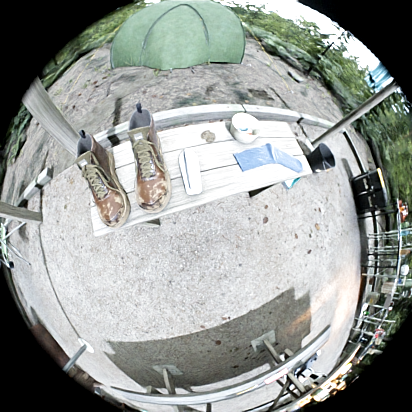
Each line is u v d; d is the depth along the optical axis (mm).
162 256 784
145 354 574
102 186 303
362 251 1261
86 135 243
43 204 578
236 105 995
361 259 1234
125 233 759
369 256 1339
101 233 347
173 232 824
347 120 669
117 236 743
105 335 531
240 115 468
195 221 862
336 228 1130
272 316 837
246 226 922
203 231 861
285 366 357
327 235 1083
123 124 768
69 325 406
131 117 282
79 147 244
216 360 672
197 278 800
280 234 965
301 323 868
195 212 869
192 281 791
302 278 945
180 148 451
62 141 236
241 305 815
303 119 1244
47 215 582
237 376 636
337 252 1091
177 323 709
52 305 387
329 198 1175
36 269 407
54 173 650
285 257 943
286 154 540
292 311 875
